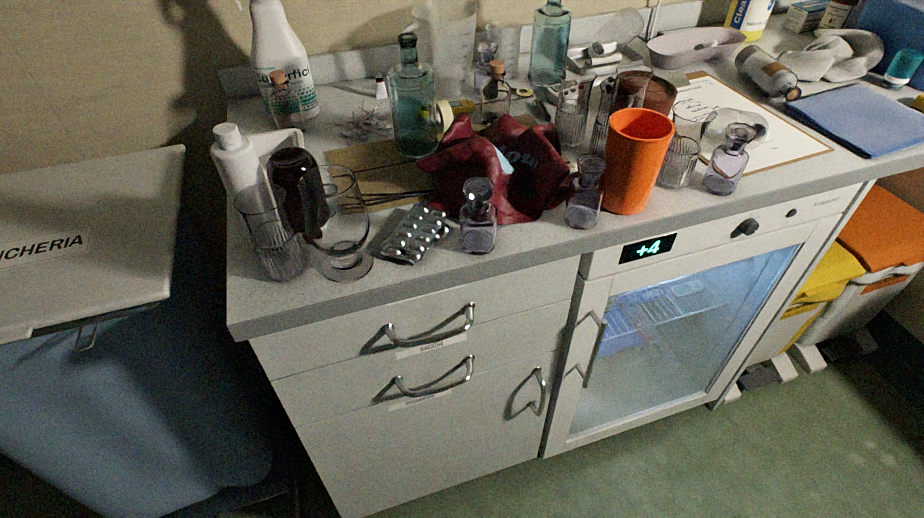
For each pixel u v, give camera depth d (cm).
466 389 94.6
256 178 62.2
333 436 90.8
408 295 67.5
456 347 84.1
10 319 67.0
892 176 149.6
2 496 134.2
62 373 78.2
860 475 135.1
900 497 131.0
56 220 81.4
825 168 82.2
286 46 86.0
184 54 95.1
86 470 96.8
